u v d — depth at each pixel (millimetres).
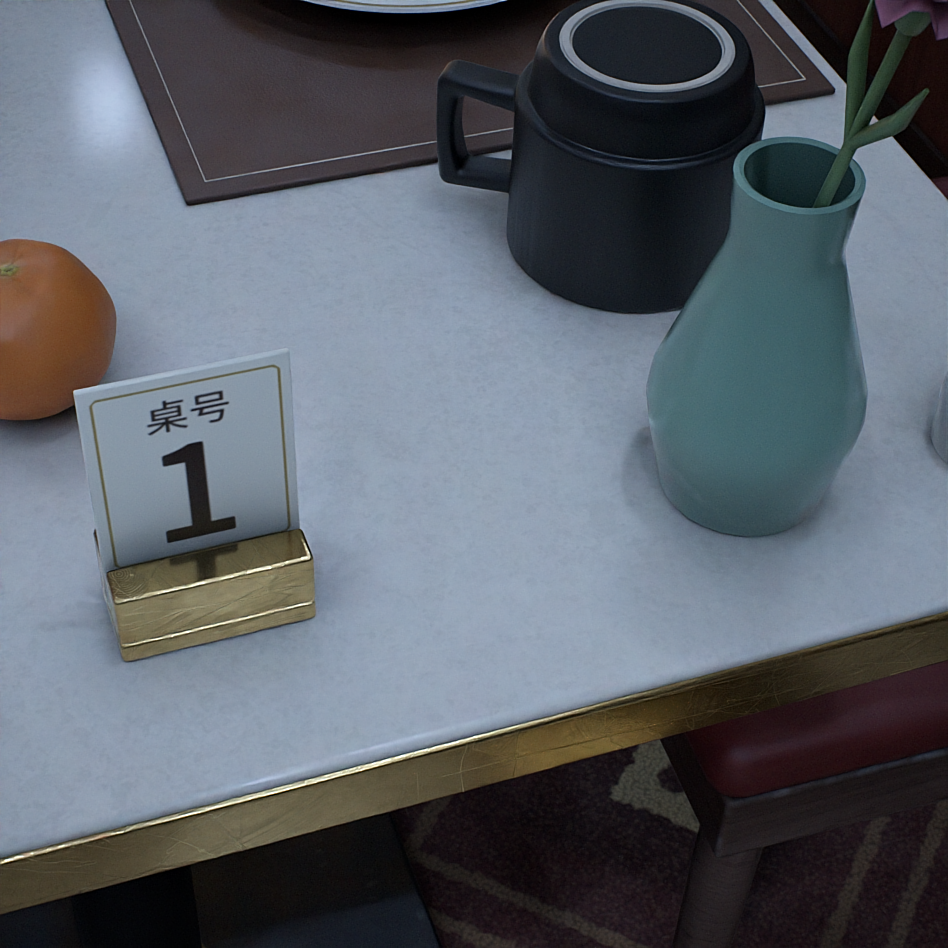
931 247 708
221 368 507
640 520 599
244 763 525
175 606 539
